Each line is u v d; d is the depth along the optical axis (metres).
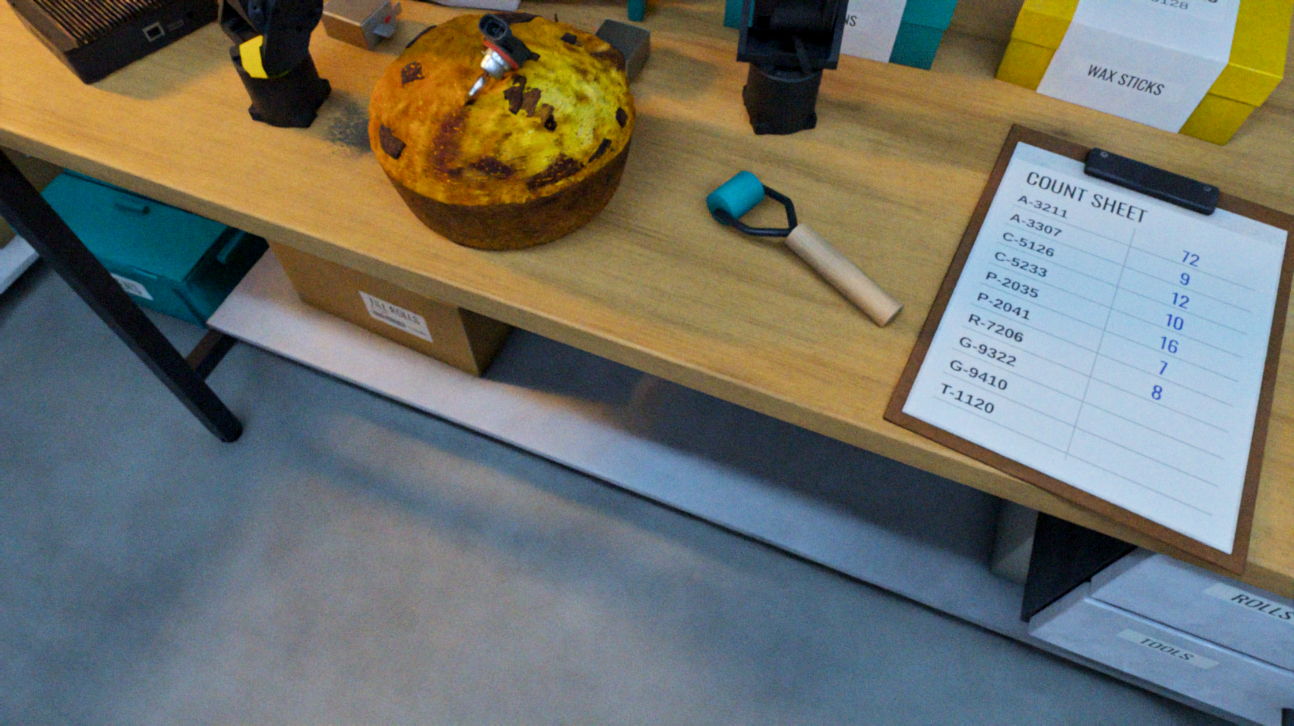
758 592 1.407
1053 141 0.711
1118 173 0.678
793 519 1.238
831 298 0.628
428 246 0.657
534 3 0.824
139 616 1.391
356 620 1.386
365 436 1.569
